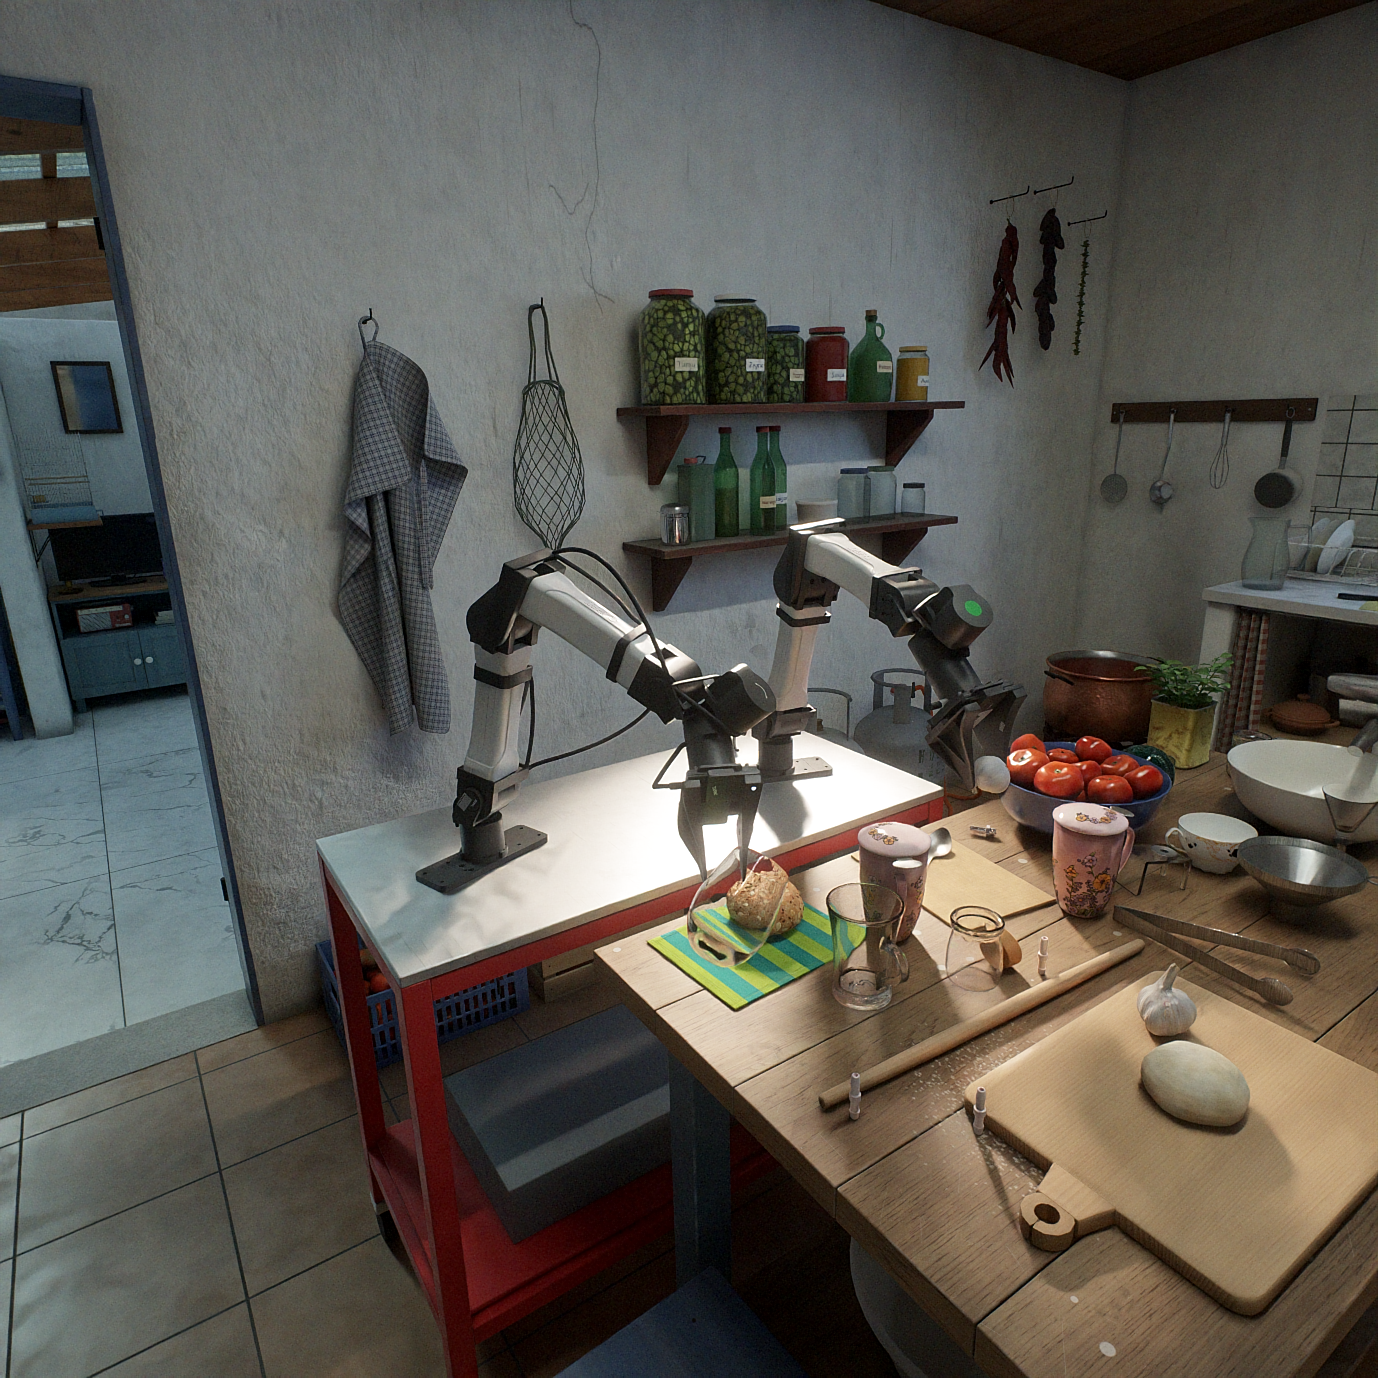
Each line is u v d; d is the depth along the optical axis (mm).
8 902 2816
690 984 1068
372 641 2133
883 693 3183
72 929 2655
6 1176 1779
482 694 1224
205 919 2692
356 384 1961
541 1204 1362
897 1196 773
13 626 4140
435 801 2325
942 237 2862
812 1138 837
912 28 2617
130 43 1655
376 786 2228
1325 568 2746
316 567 2037
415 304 2031
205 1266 1578
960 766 1155
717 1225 1245
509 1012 2212
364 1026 1497
